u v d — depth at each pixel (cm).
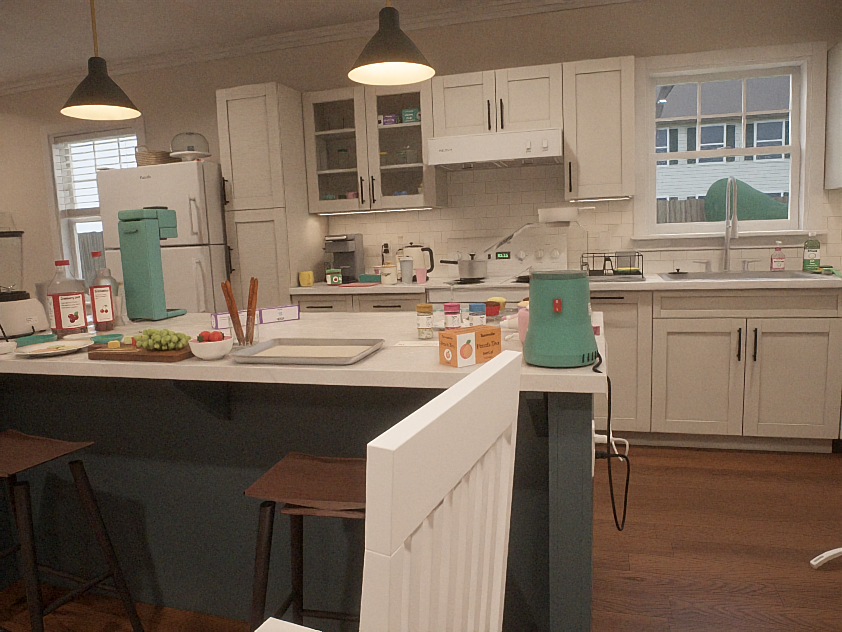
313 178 386.7
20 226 499.4
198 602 195.6
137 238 231.7
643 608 189.0
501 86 346.4
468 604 80.4
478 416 73.4
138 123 450.7
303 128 384.0
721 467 295.7
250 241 370.9
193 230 358.3
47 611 153.3
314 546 179.7
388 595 54.2
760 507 251.8
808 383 297.4
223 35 401.1
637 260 368.1
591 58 359.0
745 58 334.9
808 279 290.4
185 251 362.0
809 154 334.1
